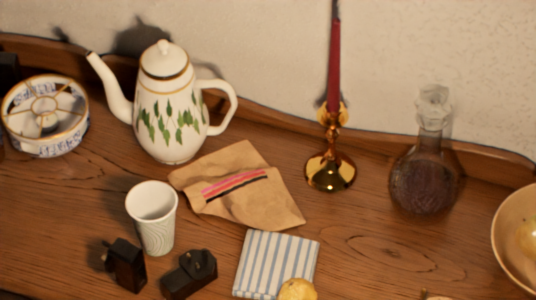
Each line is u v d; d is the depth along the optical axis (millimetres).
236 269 2081
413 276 2065
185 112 2092
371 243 2102
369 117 2183
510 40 1927
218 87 2067
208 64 2213
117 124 2254
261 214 2125
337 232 2116
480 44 1957
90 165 2206
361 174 2180
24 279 2082
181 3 2110
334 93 2006
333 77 1977
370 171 2183
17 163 2214
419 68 2046
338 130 2204
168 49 2043
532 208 2074
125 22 2195
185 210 2148
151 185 2048
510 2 1866
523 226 2014
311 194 2159
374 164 2191
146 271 2048
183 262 2035
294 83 2178
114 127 2251
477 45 1961
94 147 2227
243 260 2073
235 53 2167
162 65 2029
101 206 2157
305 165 2185
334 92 2004
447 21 1942
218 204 2113
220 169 2190
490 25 1917
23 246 2118
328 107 2037
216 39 2154
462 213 2130
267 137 2229
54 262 2098
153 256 2099
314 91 2177
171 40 2194
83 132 2234
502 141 2116
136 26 2194
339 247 2099
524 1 1854
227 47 2161
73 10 2214
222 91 2233
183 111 2089
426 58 2022
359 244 2102
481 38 1946
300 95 2198
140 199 2063
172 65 2031
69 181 2188
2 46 2311
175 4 2117
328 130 2089
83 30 2249
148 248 2081
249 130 2238
